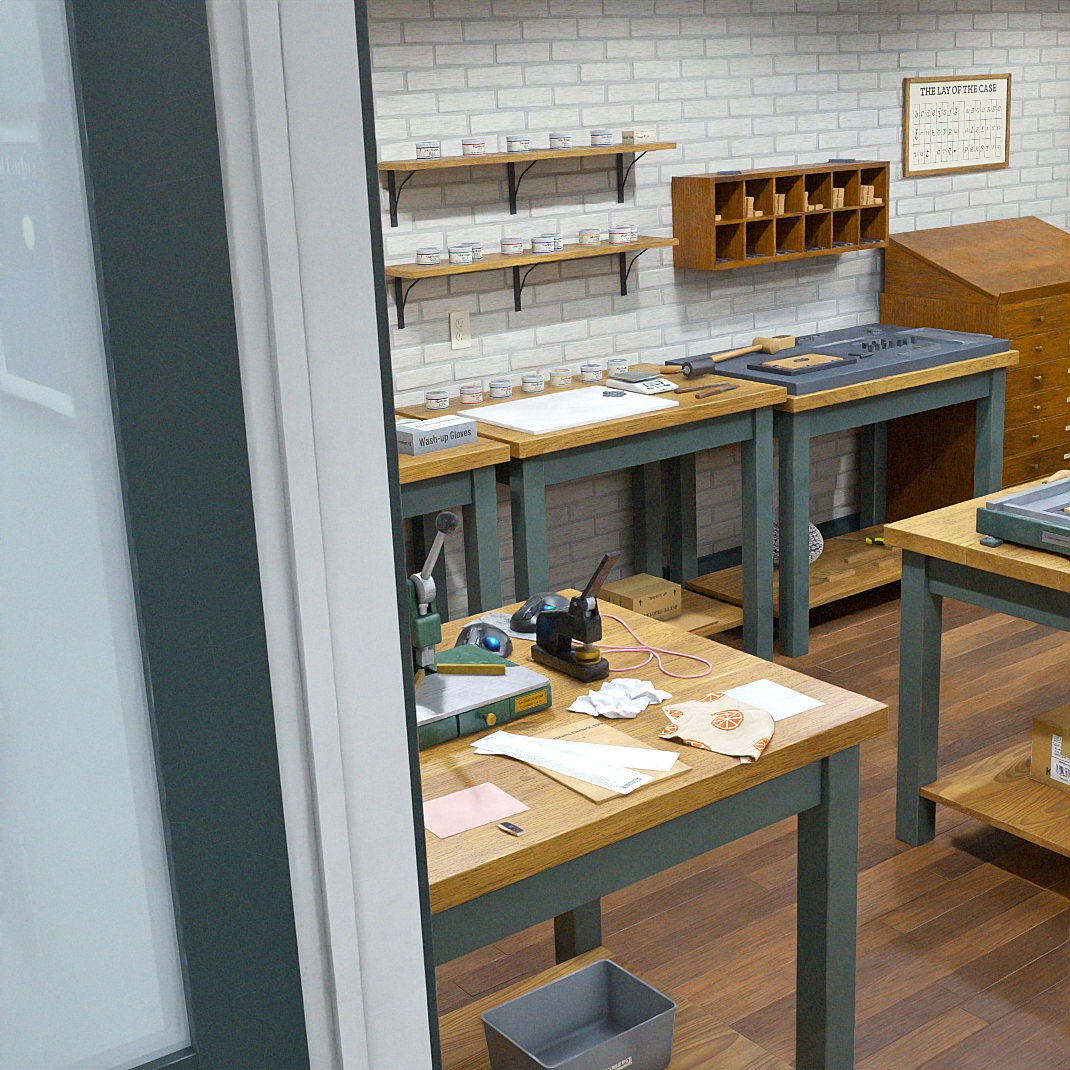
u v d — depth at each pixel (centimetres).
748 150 534.4
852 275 577.4
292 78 127.6
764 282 551.1
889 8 561.6
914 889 357.7
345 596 140.6
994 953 330.1
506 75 470.2
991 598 344.8
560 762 222.8
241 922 135.7
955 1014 309.5
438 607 479.2
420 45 451.0
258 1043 139.2
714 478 555.3
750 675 253.2
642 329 522.2
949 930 339.9
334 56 129.4
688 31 508.7
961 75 589.2
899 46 568.5
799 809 237.8
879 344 524.2
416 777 150.1
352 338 135.8
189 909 132.5
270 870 136.3
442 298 472.7
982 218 615.5
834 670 490.6
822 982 249.0
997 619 528.3
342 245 133.4
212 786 131.3
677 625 487.7
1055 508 340.1
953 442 570.9
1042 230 613.5
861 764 423.6
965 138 598.5
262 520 134.0
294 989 140.3
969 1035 302.5
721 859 376.0
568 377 486.3
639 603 485.0
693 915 351.5
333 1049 149.9
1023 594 337.4
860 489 603.4
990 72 601.6
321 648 138.7
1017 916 344.0
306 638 137.6
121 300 118.3
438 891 192.8
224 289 122.9
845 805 241.9
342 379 136.0
